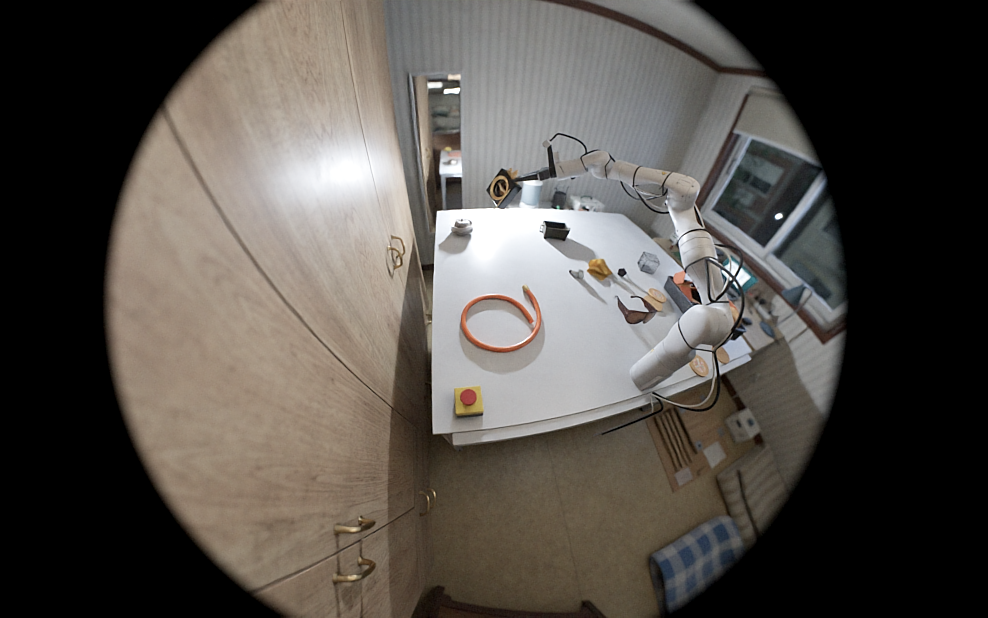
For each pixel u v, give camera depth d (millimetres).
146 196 72
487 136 1399
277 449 190
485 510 943
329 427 311
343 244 436
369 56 464
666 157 1518
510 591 642
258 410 179
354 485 335
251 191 184
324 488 251
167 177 86
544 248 1048
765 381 973
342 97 365
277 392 215
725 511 714
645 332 703
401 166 1011
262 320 208
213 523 84
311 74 244
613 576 634
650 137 1390
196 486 85
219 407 132
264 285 214
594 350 658
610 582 615
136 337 70
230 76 112
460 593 637
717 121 1066
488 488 1026
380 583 281
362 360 493
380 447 503
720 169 1217
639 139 1412
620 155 1531
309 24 193
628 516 848
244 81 131
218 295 148
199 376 119
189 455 90
